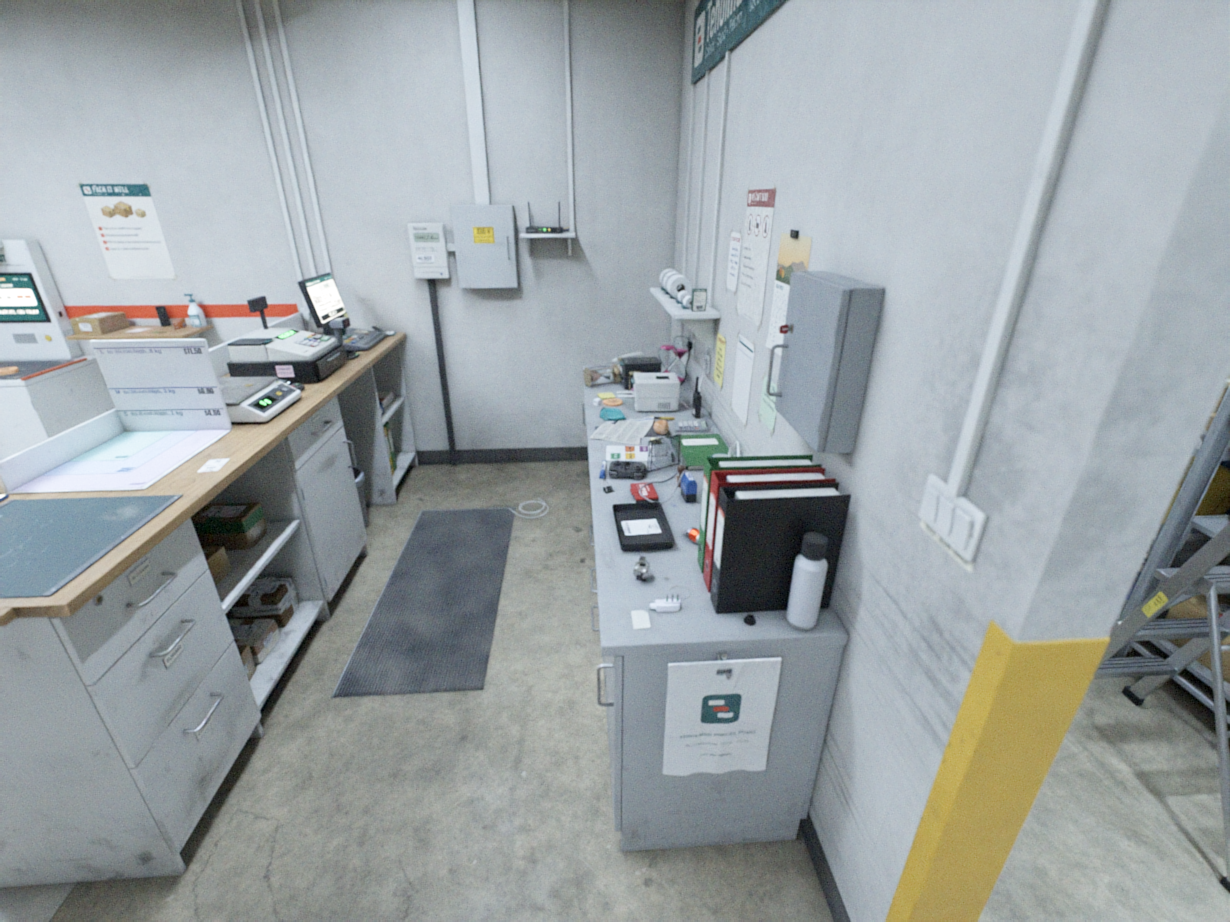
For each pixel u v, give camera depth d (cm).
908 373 106.5
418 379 369.9
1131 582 78.7
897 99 107.7
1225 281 61.6
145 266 330.8
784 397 146.6
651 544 162.3
